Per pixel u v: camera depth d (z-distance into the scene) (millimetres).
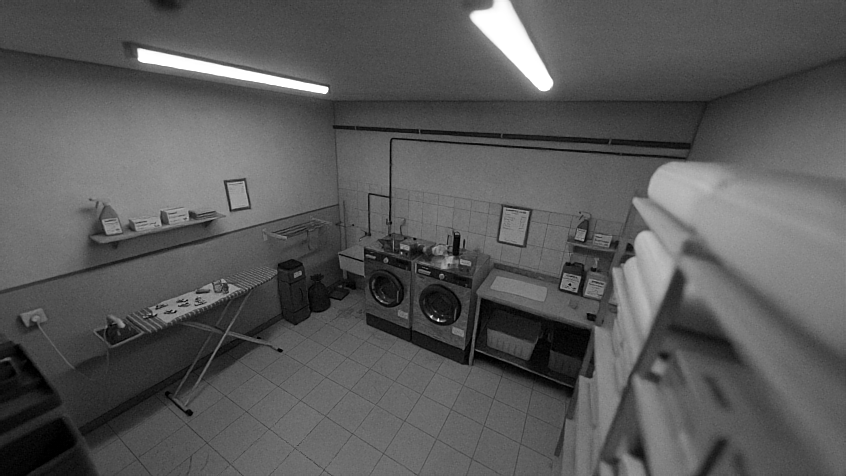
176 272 2496
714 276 596
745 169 849
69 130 1822
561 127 2540
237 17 904
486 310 3434
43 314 1858
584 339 2854
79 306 2020
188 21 966
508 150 2804
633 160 2369
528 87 1898
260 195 3023
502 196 2960
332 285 4292
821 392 322
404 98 2944
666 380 748
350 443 2220
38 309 1850
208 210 2481
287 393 2605
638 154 2313
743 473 443
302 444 2195
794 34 806
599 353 1457
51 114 1748
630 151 2361
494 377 2895
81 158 1889
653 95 1950
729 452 484
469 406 2573
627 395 869
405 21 863
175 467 2008
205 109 2438
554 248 2859
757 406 586
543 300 2610
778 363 362
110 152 1999
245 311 3144
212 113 2489
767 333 420
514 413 2530
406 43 1081
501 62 1287
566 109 2485
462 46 1081
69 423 1299
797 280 399
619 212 2520
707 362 698
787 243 428
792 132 1138
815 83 1077
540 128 2620
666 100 2142
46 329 1908
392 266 3071
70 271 1949
